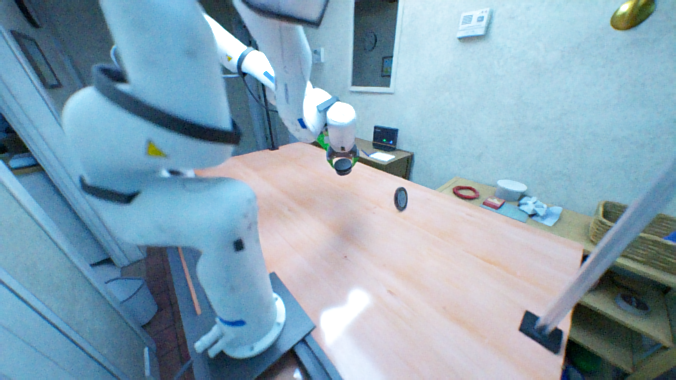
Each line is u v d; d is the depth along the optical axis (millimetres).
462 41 1114
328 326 454
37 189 1303
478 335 434
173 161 225
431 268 584
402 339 429
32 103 1124
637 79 766
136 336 1032
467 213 808
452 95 1232
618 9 745
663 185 265
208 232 245
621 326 938
